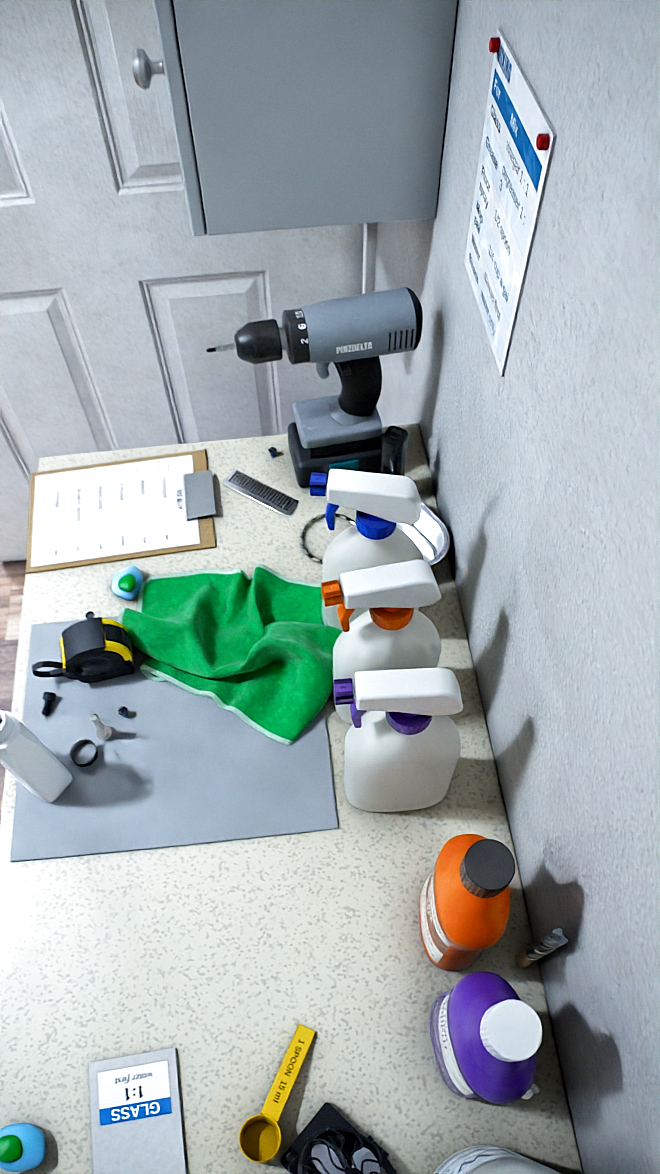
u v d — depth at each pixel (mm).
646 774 445
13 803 791
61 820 779
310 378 1606
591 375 468
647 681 433
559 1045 666
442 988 698
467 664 867
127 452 1033
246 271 1378
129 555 944
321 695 823
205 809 783
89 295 1382
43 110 1108
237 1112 649
